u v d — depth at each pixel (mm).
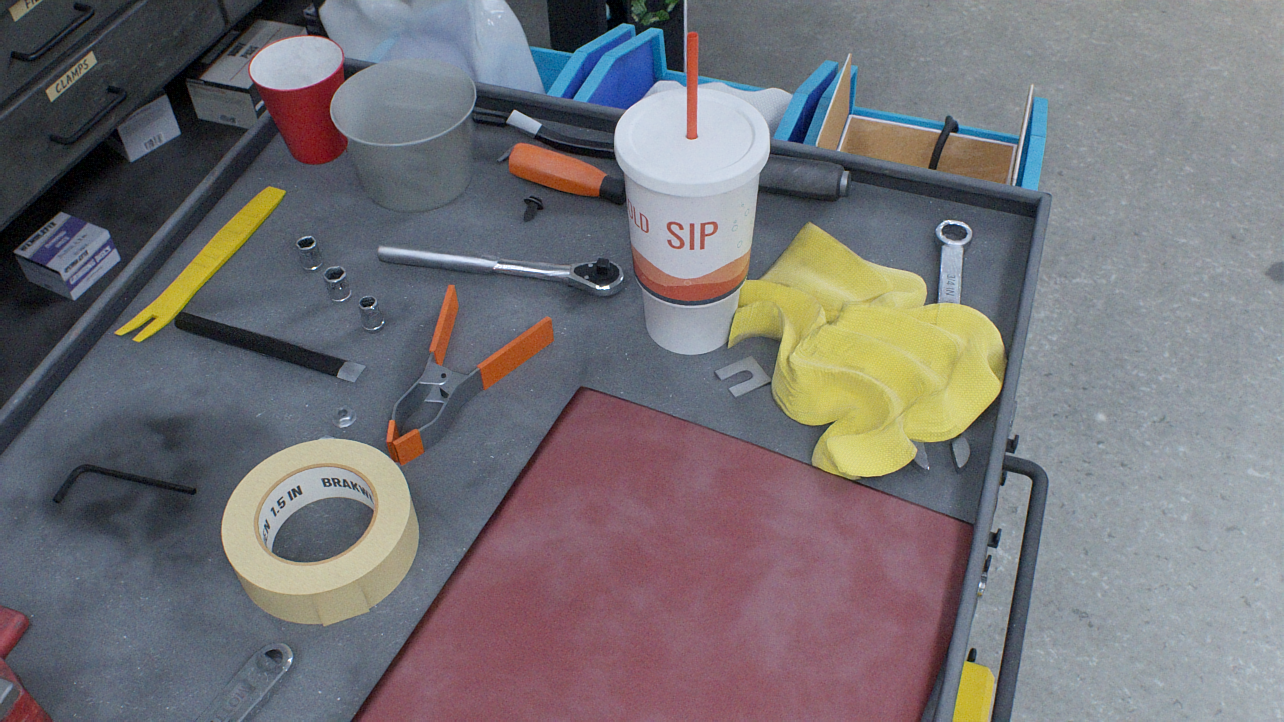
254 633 763
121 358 925
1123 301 2330
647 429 853
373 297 924
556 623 754
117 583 790
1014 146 1161
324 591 741
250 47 2561
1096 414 2146
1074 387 2189
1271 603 1881
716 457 834
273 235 1014
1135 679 1803
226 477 846
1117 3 3031
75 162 1962
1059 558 1949
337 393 896
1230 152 2627
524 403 885
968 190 1004
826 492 813
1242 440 2098
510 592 770
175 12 2062
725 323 900
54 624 770
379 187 1053
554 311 947
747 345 918
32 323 2180
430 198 1041
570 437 852
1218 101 2751
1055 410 2154
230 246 997
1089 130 2687
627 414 864
